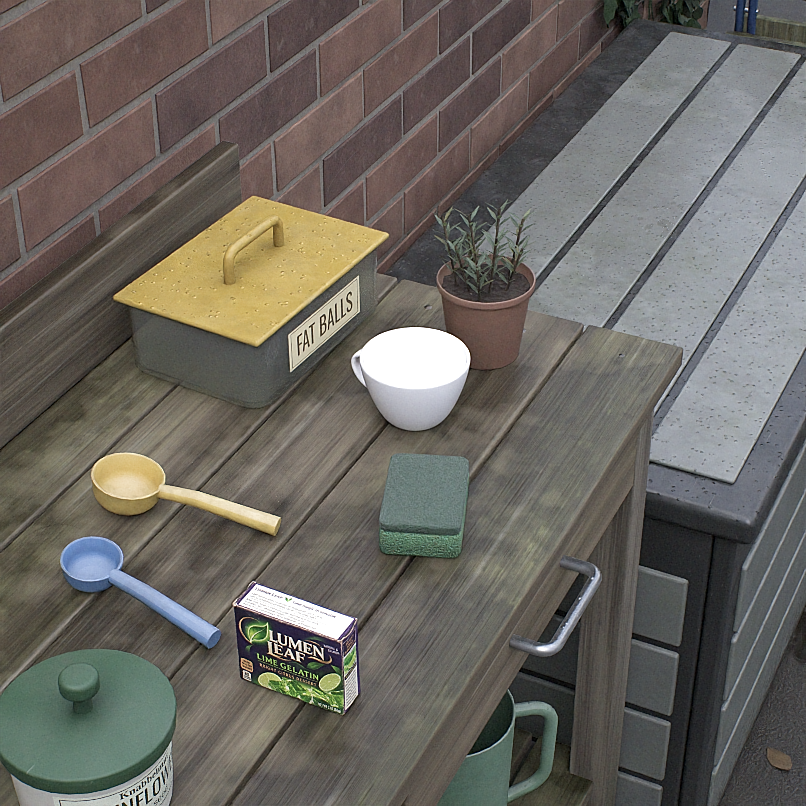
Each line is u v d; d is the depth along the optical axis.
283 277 1.498
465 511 1.338
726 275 2.080
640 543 1.675
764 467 1.759
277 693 1.180
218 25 1.723
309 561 1.299
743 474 1.749
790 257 2.116
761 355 1.929
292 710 1.168
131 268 1.537
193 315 1.446
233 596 1.267
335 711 1.161
